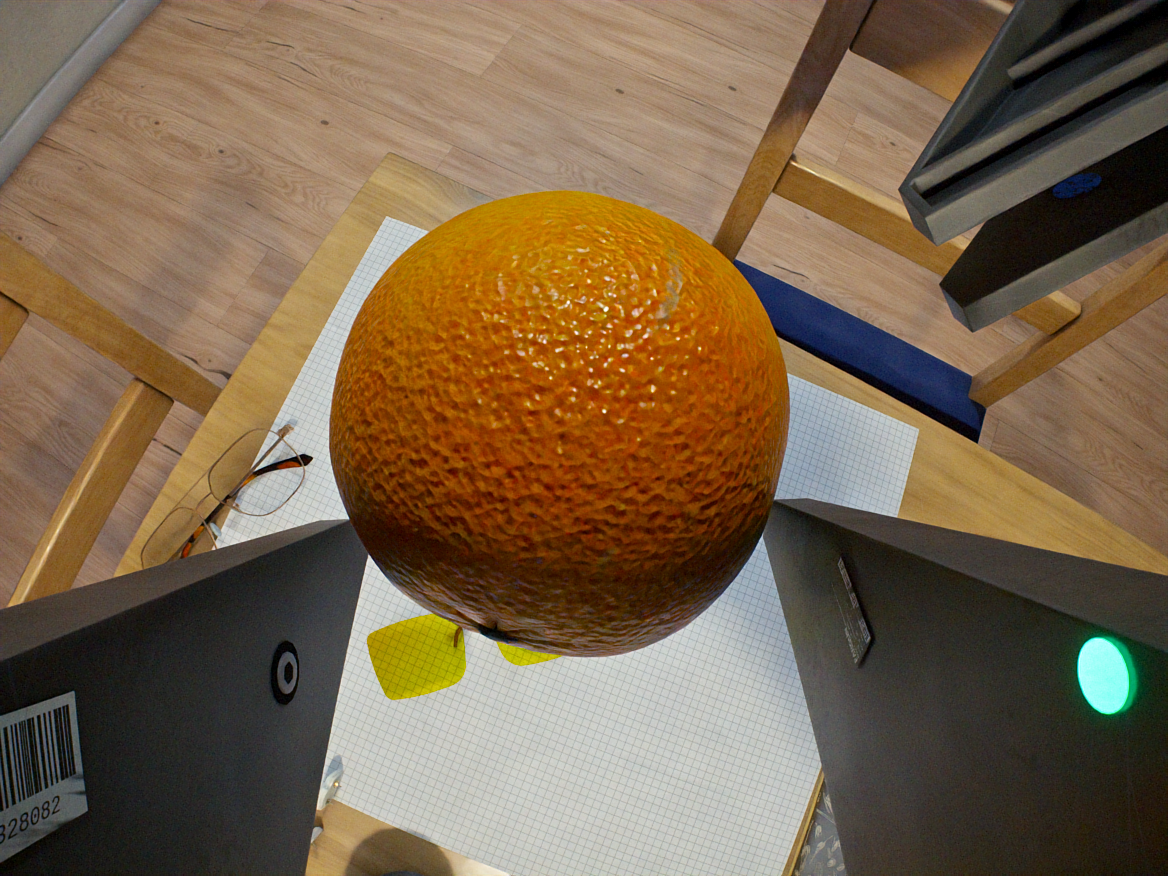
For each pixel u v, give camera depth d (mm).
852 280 1343
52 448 1138
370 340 86
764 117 1431
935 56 453
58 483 1124
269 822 72
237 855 64
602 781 393
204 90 1355
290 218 1288
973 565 56
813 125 1437
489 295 79
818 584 90
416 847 375
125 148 1307
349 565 109
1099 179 89
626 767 396
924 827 58
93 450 496
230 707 67
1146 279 514
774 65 1474
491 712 398
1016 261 88
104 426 502
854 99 1468
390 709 394
